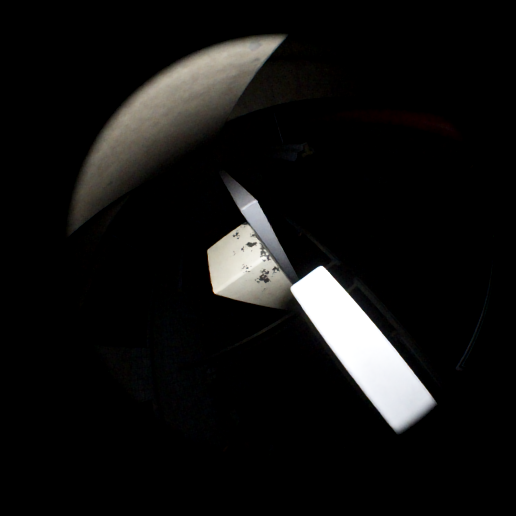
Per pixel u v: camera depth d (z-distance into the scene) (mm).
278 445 474
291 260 3450
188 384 654
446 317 1035
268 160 2049
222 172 474
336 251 3169
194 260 2330
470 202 1803
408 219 2866
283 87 313
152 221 1541
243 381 1236
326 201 3045
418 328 1471
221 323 1886
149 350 588
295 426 846
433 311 1439
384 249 2464
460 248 1635
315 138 2075
